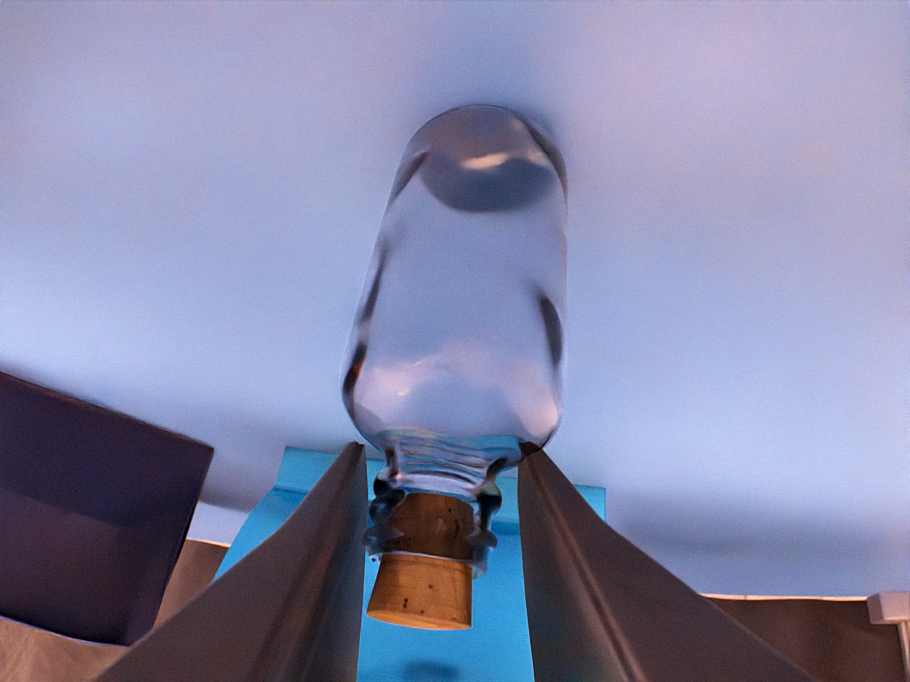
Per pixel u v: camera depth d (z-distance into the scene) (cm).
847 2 8.4
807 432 21.5
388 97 11.7
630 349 18.3
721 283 15.1
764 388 19.2
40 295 20.4
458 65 10.9
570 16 9.7
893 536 31.5
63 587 25.3
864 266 13.6
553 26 9.9
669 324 16.9
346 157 13.2
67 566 25.6
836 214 12.4
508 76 10.9
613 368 19.4
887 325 15.4
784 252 13.7
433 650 19.3
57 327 22.4
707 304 15.9
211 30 10.7
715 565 40.5
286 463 29.4
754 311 15.8
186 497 30.1
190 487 30.5
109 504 27.5
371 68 11.1
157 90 12.0
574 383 20.6
